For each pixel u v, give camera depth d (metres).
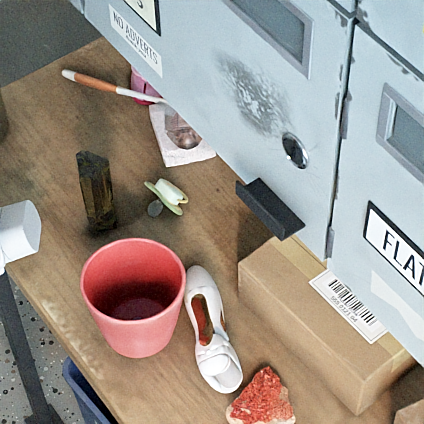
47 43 1.892
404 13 0.528
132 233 1.235
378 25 0.552
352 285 0.732
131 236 1.233
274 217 0.752
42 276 1.201
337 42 0.594
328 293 1.090
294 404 1.098
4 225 1.133
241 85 0.724
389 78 0.568
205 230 1.236
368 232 0.670
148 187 1.234
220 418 1.089
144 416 1.092
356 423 1.083
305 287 1.096
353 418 1.087
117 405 1.100
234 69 0.721
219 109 0.775
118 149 1.314
